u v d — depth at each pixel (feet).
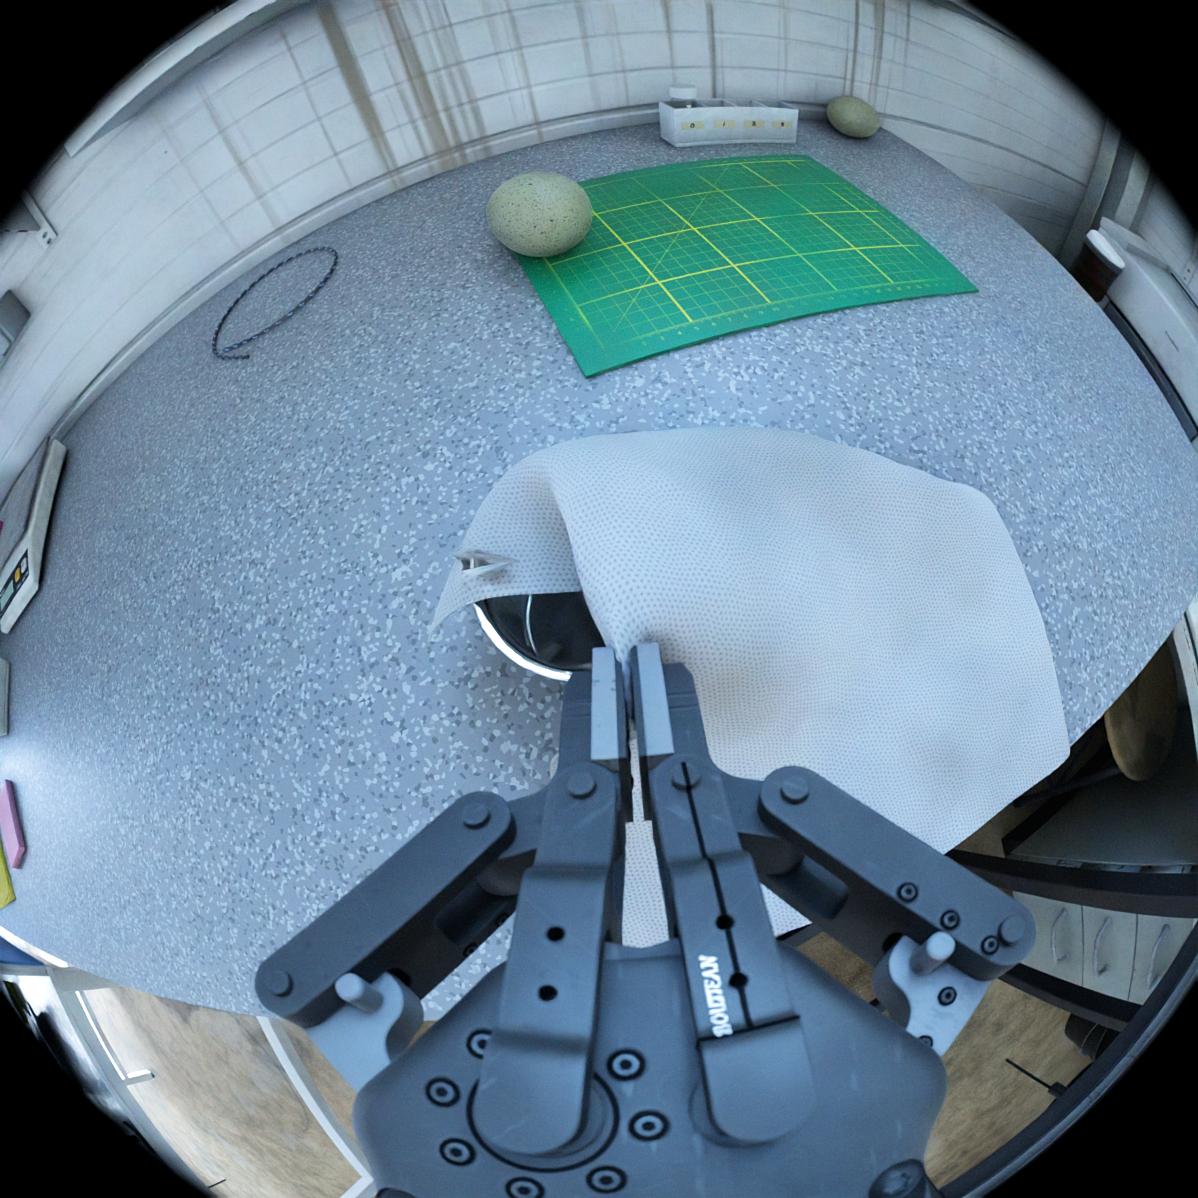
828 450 0.609
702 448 0.593
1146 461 0.624
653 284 0.842
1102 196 1.027
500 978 0.194
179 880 0.601
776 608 0.495
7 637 0.897
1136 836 1.380
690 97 0.912
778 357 0.768
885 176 0.993
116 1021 2.644
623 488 0.476
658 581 0.428
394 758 0.638
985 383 0.718
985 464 0.669
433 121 0.979
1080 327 0.756
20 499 0.890
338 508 0.773
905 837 0.221
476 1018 0.174
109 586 0.826
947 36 0.516
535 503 0.531
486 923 0.274
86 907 0.582
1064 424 0.675
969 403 0.707
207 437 0.902
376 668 0.680
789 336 0.782
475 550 0.503
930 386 0.725
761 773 0.559
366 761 0.640
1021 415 0.690
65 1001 0.709
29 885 0.598
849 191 0.940
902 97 0.985
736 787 0.291
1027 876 1.408
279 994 0.167
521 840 0.277
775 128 1.016
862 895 0.212
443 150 1.097
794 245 0.858
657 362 0.787
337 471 0.798
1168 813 1.227
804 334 0.781
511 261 0.929
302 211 1.088
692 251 0.869
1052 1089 0.555
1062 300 0.790
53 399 1.005
